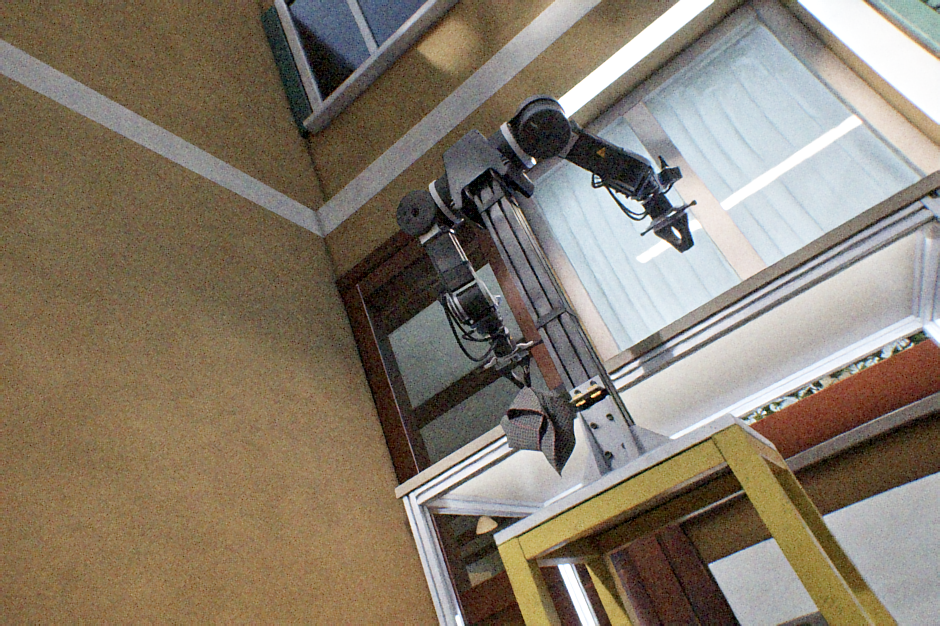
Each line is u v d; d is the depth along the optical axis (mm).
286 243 3260
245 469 2205
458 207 1273
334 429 2713
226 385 2356
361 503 2588
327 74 4236
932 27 2163
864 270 1431
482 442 1556
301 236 3425
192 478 2018
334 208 3638
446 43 3702
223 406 2286
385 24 4034
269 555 2089
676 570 2153
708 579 2088
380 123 3841
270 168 3590
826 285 1431
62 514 1661
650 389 1624
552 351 1099
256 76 4154
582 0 3037
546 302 1132
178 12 3783
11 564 1524
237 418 2307
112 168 2544
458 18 3701
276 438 2407
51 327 1932
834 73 2448
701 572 2103
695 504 1046
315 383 2786
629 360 1412
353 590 2297
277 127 3970
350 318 3318
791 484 981
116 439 1889
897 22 2261
